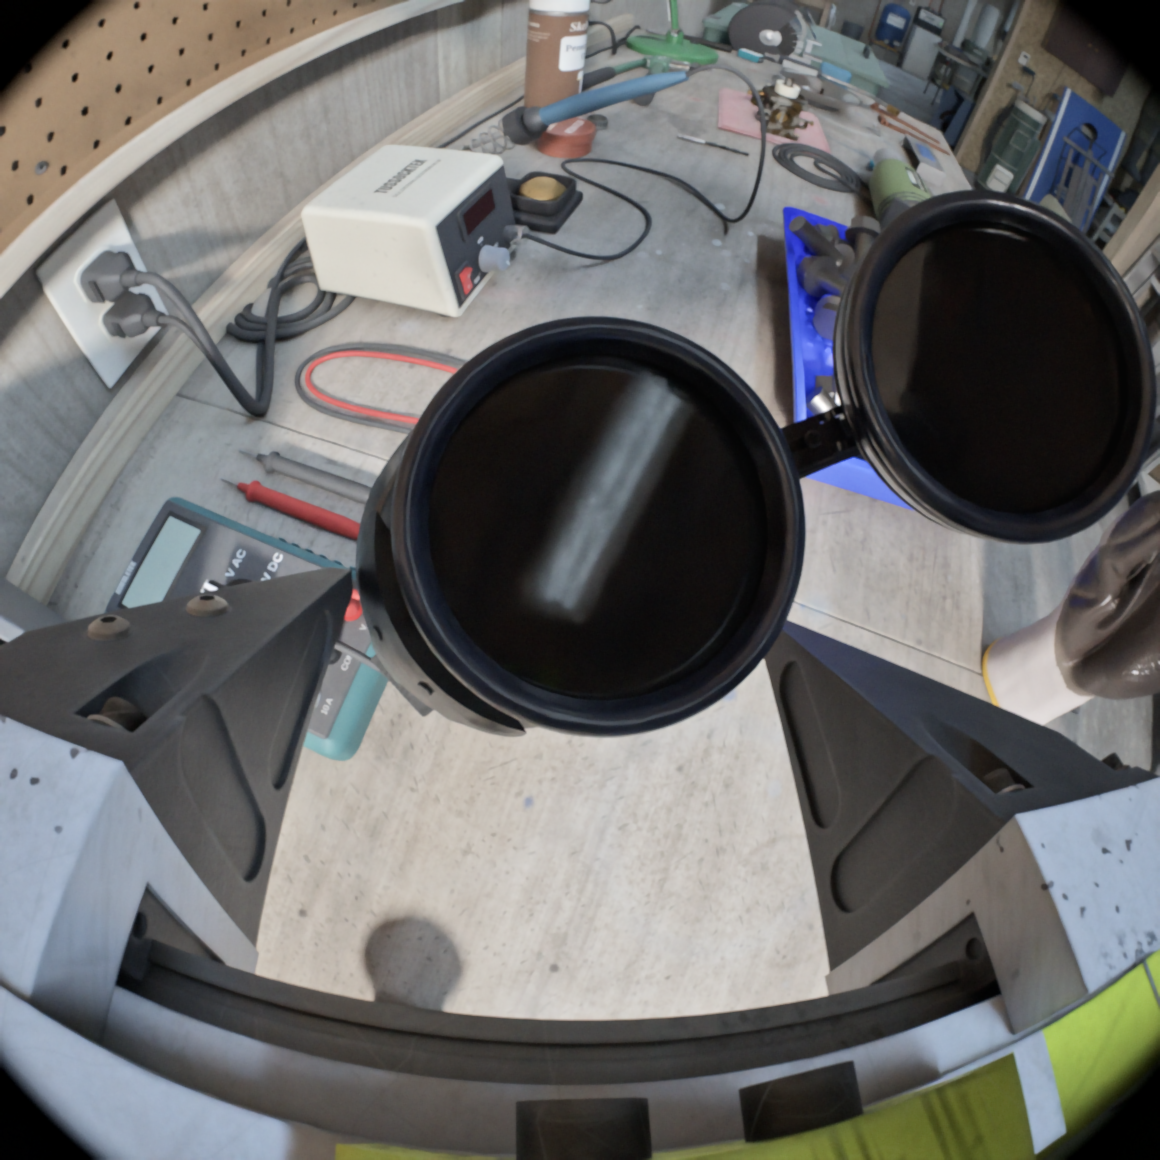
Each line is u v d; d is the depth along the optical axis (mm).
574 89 498
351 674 239
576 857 249
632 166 489
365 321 372
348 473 320
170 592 244
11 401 207
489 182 336
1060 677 239
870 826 64
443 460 76
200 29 169
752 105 621
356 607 245
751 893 246
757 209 479
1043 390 68
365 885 234
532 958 228
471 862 244
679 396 82
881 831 61
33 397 224
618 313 390
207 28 173
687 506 82
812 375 368
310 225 314
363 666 244
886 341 78
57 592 271
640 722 74
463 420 76
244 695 54
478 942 229
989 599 323
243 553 257
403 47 377
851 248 371
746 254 440
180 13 146
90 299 231
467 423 77
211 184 287
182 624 60
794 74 690
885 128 696
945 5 3568
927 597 319
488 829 251
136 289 269
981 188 2684
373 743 262
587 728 72
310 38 252
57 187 156
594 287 400
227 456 319
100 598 274
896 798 60
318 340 362
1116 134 1760
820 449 94
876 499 344
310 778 252
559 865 247
